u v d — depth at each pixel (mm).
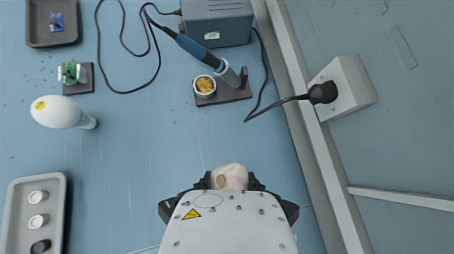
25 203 304
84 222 310
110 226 313
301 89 334
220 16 341
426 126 167
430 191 174
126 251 305
